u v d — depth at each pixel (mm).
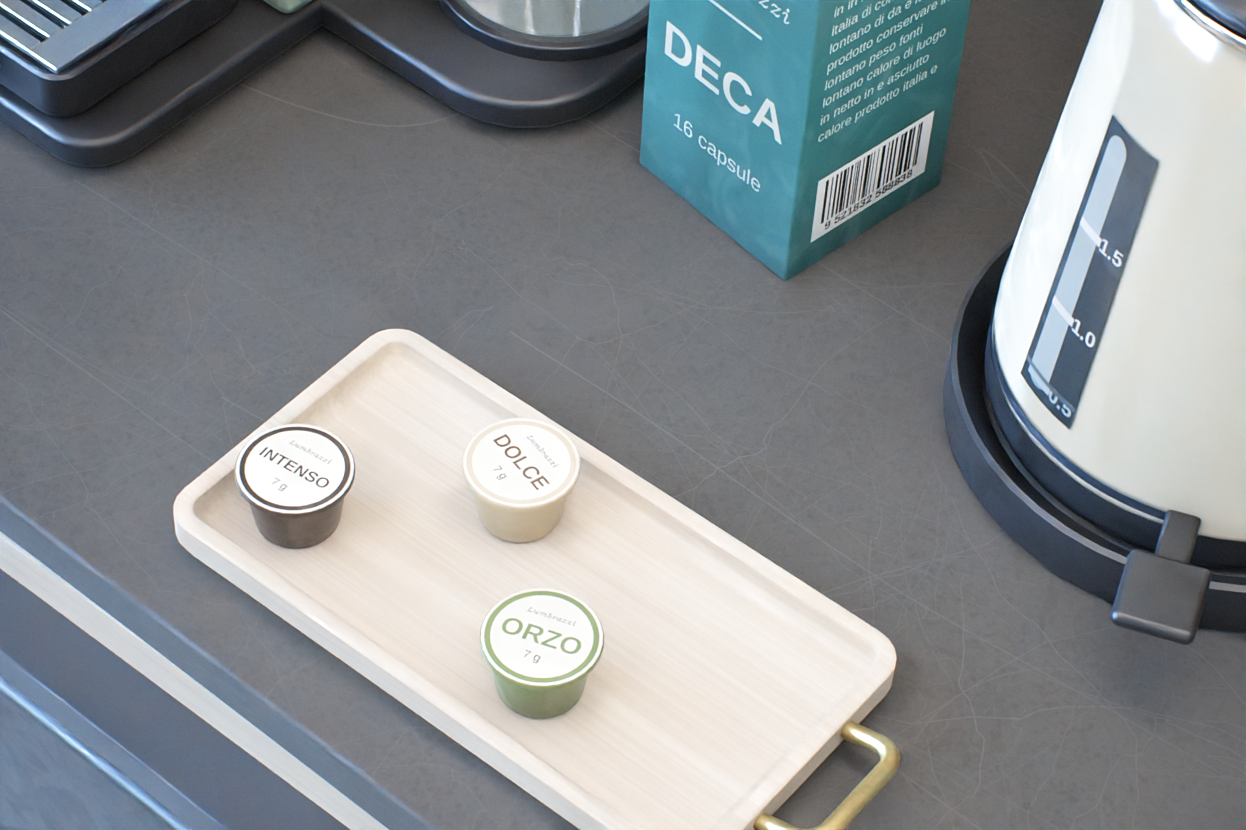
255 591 959
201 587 970
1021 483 988
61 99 1068
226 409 1020
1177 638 925
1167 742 947
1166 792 935
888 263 1078
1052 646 969
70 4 1113
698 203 1088
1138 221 902
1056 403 963
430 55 1110
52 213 1076
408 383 1023
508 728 932
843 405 1033
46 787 1188
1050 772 937
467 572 971
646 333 1051
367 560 972
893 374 1044
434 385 1021
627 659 951
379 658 935
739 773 925
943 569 988
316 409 1007
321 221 1080
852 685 947
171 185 1088
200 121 1110
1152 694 959
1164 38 867
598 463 990
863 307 1064
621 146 1112
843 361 1046
